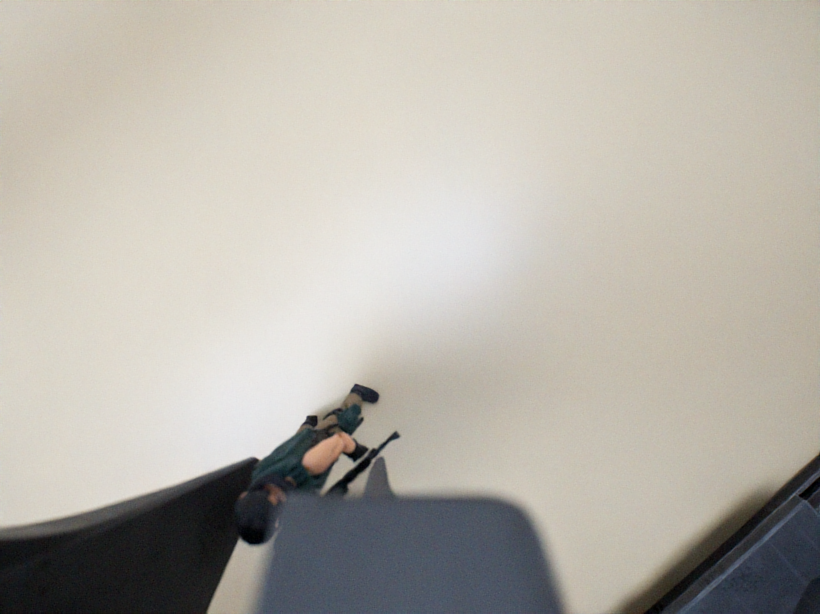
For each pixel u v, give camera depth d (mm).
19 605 53
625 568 189
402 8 189
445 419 190
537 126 188
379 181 190
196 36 191
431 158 189
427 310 190
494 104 188
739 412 187
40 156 194
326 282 191
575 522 189
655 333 188
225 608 193
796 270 186
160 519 83
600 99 187
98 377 194
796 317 186
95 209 193
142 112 192
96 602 66
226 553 110
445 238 189
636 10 187
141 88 192
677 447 188
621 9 187
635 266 188
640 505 188
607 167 187
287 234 191
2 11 194
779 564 161
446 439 190
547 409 189
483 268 189
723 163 186
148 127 192
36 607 56
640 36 187
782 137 185
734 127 186
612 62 187
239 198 192
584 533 189
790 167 185
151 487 194
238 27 191
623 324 188
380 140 190
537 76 188
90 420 194
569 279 188
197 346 193
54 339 194
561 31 187
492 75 188
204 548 99
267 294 192
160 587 83
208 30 191
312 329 191
